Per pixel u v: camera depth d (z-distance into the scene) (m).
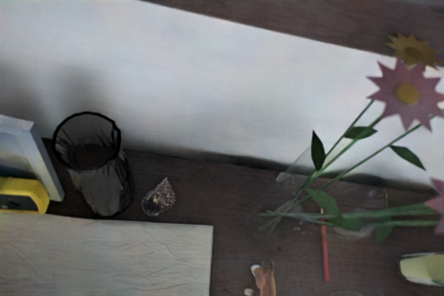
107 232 0.472
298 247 0.531
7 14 0.303
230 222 0.522
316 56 0.322
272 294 0.350
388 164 0.570
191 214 0.513
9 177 0.416
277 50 0.317
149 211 0.480
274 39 0.304
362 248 0.556
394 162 0.560
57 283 0.434
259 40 0.306
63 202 0.478
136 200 0.502
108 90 0.409
